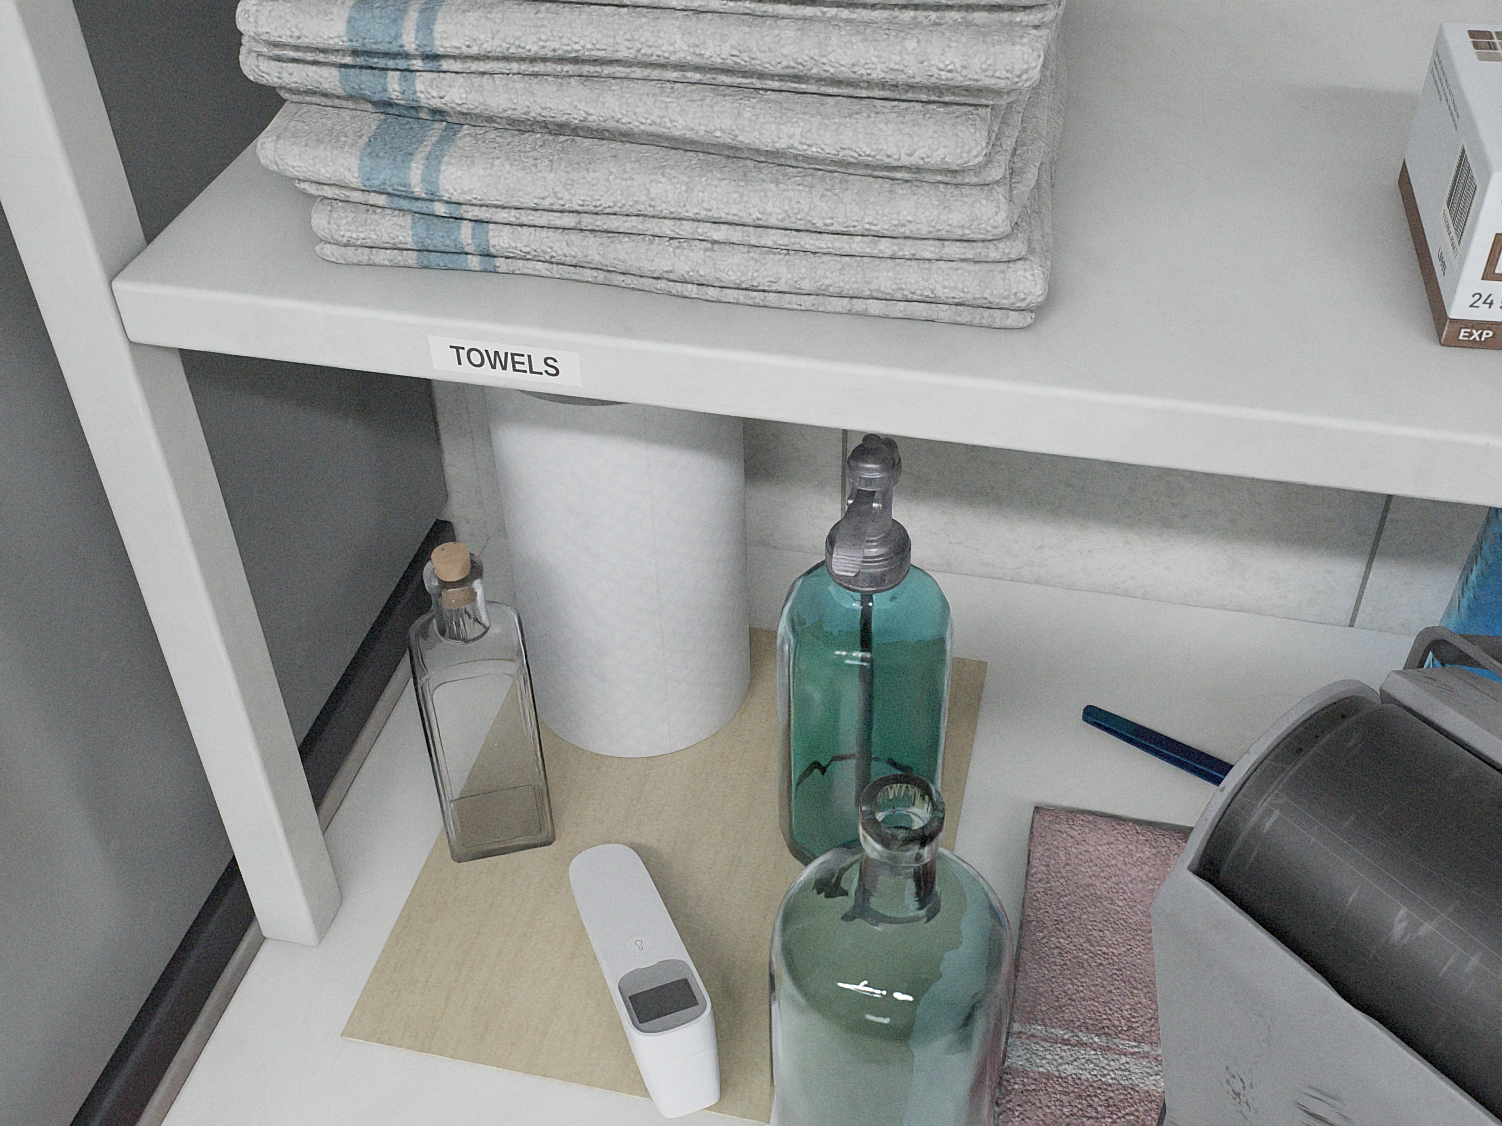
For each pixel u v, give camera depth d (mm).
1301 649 928
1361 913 290
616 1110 719
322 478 867
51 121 511
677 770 867
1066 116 622
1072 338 507
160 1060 785
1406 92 630
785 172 495
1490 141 474
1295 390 483
